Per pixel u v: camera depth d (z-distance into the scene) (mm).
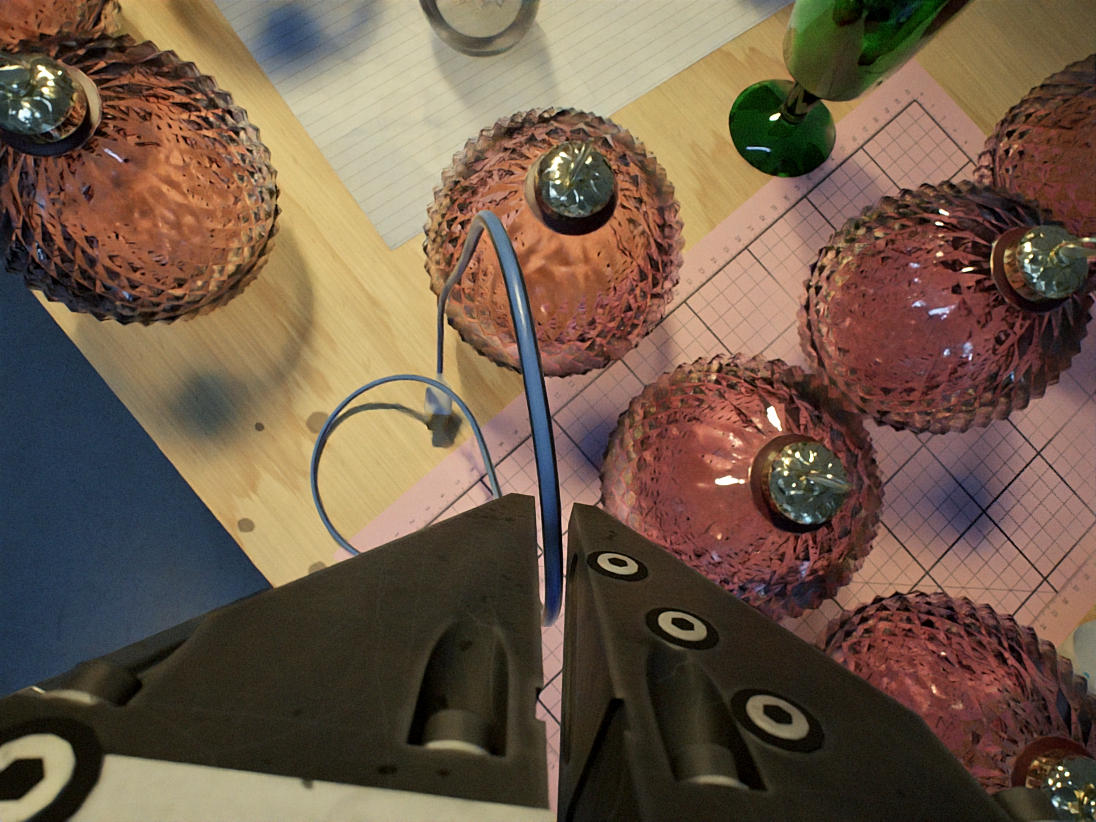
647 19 376
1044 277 233
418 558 76
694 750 51
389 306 337
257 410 323
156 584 1135
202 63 344
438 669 59
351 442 325
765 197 365
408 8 360
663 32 376
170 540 1148
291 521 317
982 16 402
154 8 345
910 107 384
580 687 74
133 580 1132
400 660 56
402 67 355
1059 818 52
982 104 393
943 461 355
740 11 383
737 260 358
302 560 315
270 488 318
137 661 410
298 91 347
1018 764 219
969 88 394
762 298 357
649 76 371
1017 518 355
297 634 57
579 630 81
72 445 1152
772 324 355
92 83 221
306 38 352
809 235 365
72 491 1141
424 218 345
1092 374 372
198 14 348
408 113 352
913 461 353
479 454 328
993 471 357
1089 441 366
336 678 53
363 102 350
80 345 318
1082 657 324
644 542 94
